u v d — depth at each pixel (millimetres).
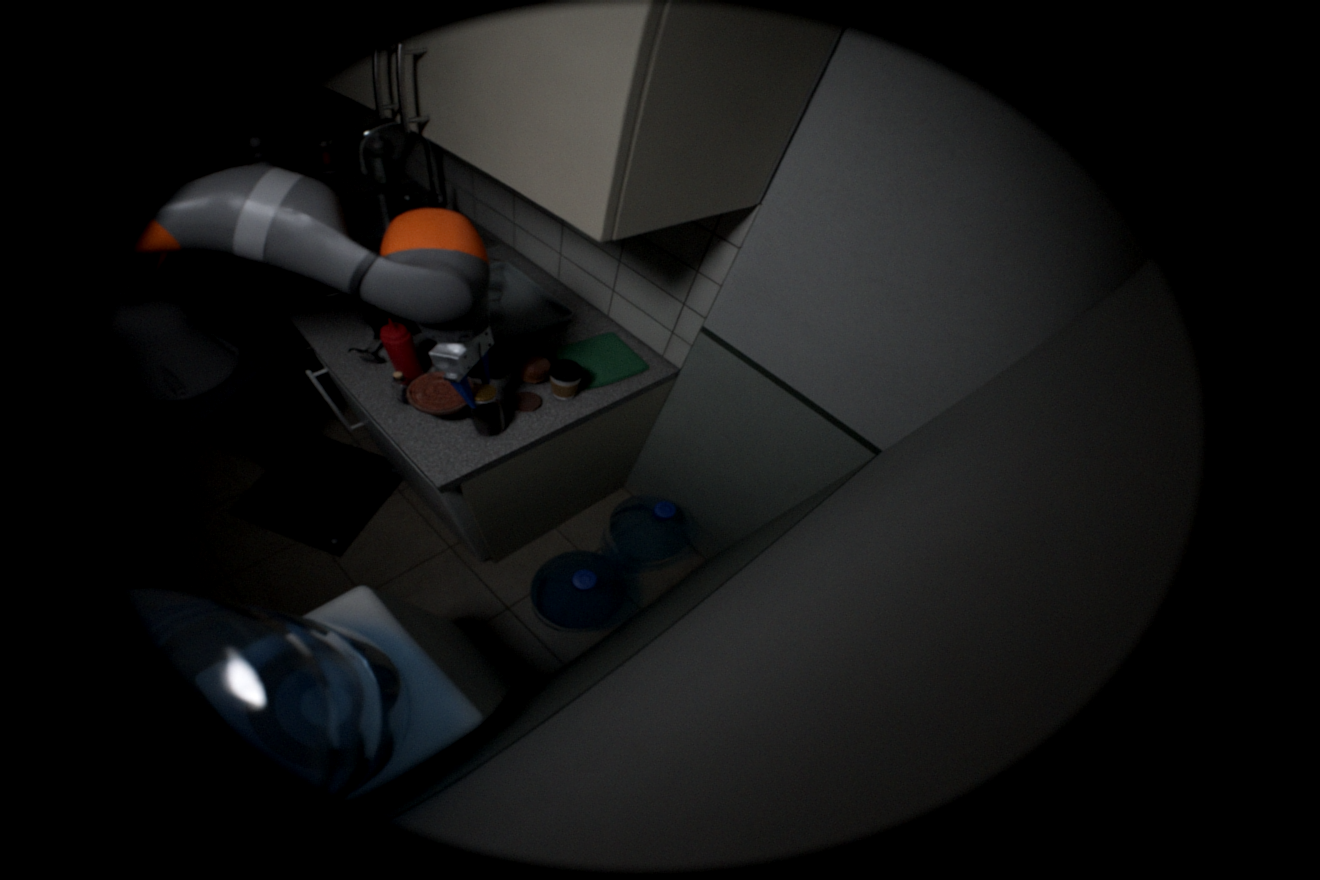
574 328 1158
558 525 1747
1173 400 144
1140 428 152
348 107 1465
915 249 605
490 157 604
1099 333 344
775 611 315
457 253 539
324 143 1399
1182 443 117
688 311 987
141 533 1428
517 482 1089
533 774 299
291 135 1504
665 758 186
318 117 1680
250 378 949
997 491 218
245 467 1663
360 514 1635
